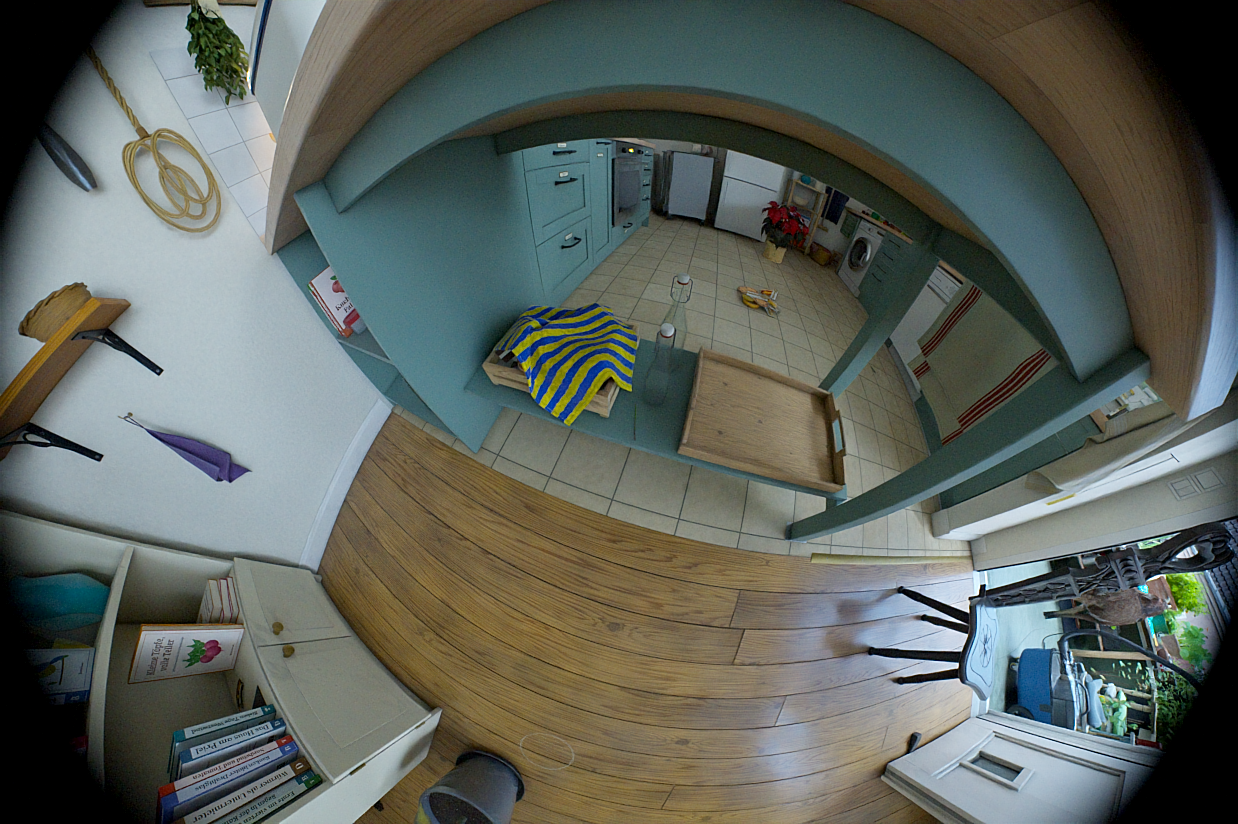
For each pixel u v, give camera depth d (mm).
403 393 795
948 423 226
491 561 584
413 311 397
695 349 1054
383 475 691
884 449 763
